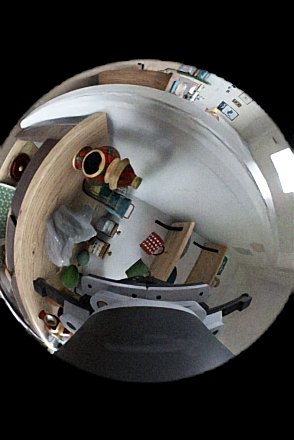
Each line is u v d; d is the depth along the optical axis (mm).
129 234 610
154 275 495
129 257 603
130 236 611
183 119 92
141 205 631
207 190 242
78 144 110
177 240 481
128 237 608
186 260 673
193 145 128
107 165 128
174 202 433
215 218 352
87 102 74
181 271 663
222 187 195
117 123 150
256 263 471
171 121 103
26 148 153
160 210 647
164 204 516
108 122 150
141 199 624
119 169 130
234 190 158
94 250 462
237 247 469
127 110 100
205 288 50
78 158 126
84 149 125
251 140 1069
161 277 425
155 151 207
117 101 82
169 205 494
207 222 431
